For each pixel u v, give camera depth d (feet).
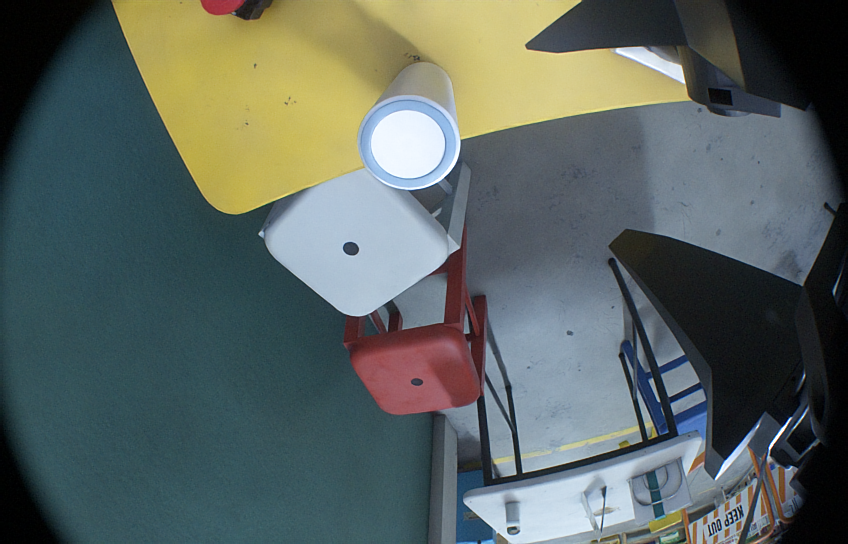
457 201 2.813
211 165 1.115
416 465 4.931
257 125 1.031
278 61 0.902
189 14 0.773
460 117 1.003
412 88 0.559
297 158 1.103
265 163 1.114
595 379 5.393
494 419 6.146
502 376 5.401
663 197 3.456
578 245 3.946
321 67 0.919
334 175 1.139
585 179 3.454
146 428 1.603
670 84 0.844
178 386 1.917
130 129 1.815
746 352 0.251
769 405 0.213
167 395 1.817
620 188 3.465
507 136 3.263
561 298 4.429
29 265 1.097
